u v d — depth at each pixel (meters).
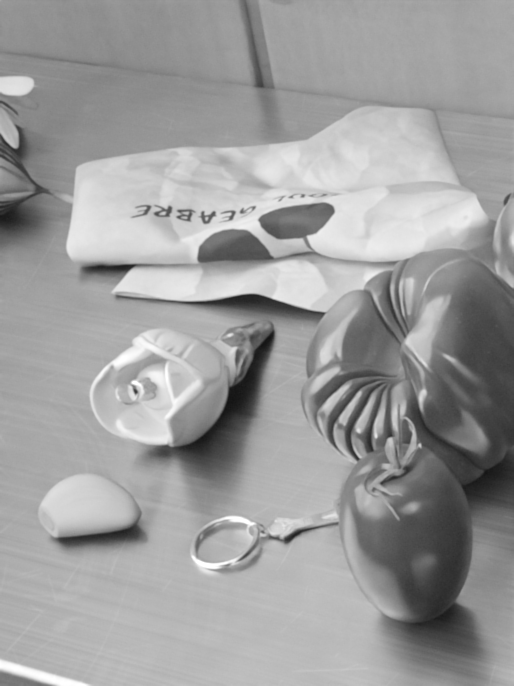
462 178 0.925
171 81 1.061
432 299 0.667
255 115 1.012
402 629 0.638
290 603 0.656
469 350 0.661
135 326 0.831
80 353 0.815
